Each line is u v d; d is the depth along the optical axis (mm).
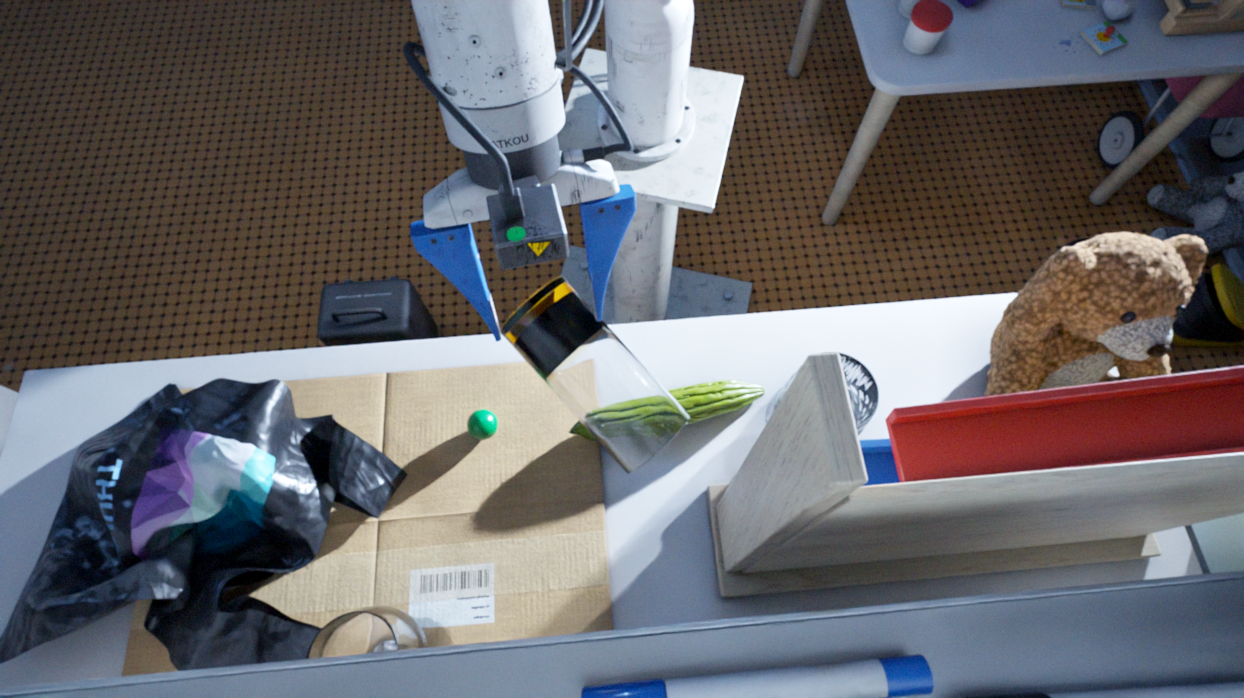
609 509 646
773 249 1657
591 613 604
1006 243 1665
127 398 688
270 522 596
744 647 314
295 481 600
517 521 636
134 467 591
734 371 701
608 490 653
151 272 1627
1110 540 621
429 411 678
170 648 580
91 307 1590
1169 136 1478
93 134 1790
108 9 1969
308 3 1981
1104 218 1695
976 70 1231
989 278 1627
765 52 1910
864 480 284
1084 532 539
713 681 296
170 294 1604
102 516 626
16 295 1602
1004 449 373
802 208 1704
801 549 473
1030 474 315
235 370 700
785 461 361
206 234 1669
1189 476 330
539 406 680
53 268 1631
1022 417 378
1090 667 312
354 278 1622
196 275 1624
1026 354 598
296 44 1918
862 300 1603
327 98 1840
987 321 725
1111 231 1680
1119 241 550
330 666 311
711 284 1604
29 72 1874
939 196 1720
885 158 1766
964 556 615
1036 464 368
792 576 608
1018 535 515
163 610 585
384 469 634
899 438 382
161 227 1677
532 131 411
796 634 317
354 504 640
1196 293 1488
